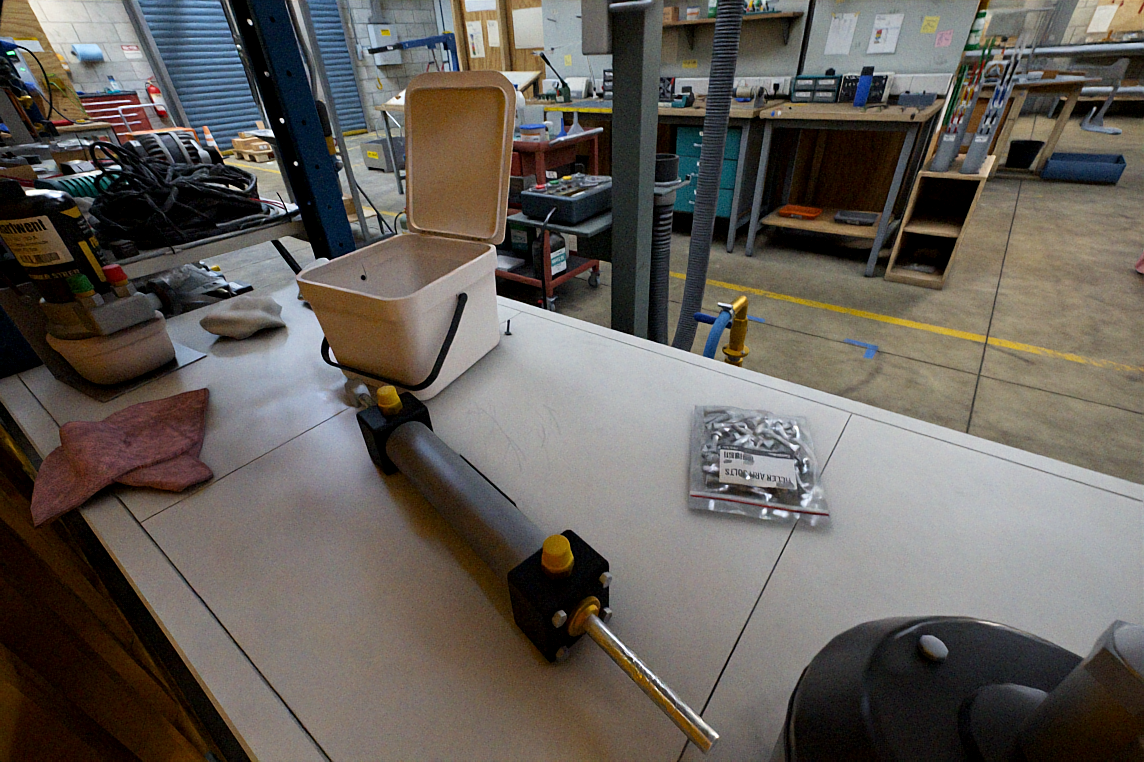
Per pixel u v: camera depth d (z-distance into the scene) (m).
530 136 2.471
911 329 2.623
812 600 0.389
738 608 0.386
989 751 0.160
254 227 1.016
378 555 0.442
